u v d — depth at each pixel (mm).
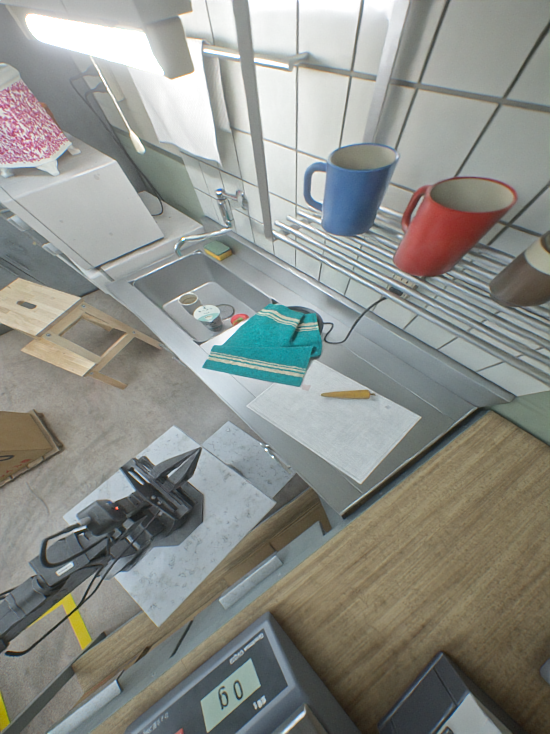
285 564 501
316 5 260
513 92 216
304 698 332
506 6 188
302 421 575
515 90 214
